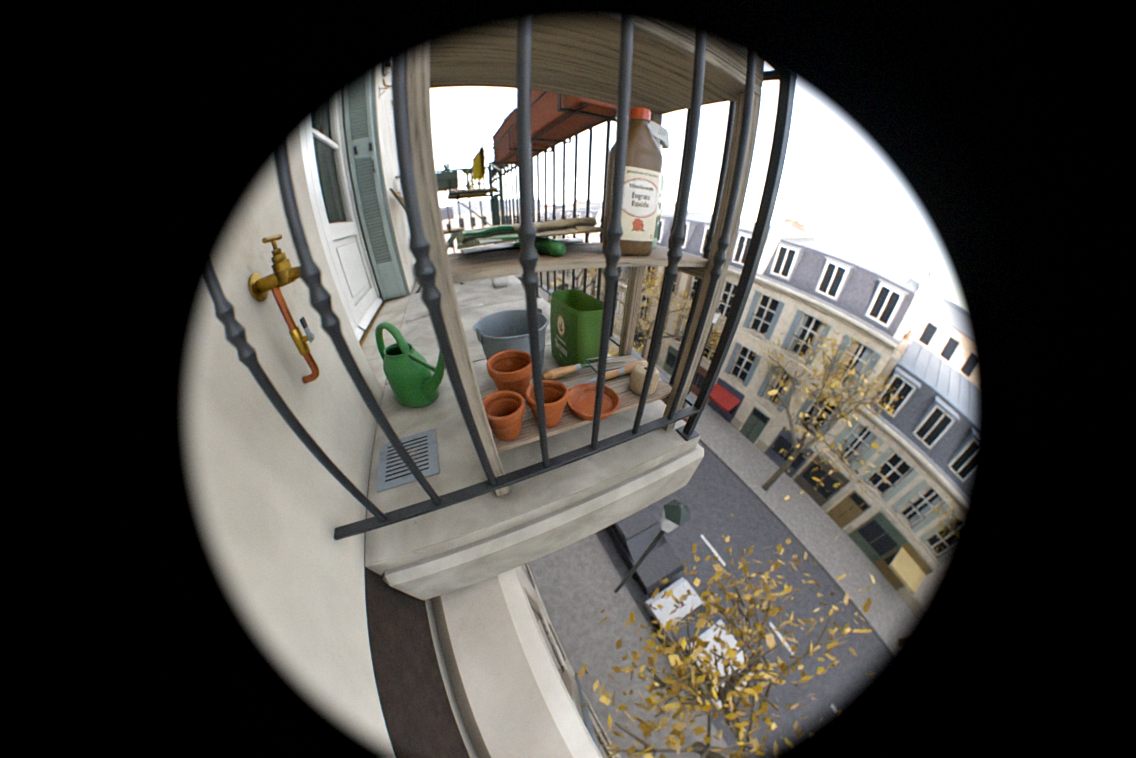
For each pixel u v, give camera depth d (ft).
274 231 0.901
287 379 1.073
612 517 2.325
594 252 1.342
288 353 1.107
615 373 2.281
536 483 1.923
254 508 0.641
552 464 1.651
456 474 1.944
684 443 2.278
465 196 5.432
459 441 2.208
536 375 1.155
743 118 0.714
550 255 1.193
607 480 1.983
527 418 1.900
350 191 3.614
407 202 0.550
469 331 3.974
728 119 0.980
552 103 1.507
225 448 0.560
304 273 0.502
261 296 0.841
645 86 0.902
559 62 0.705
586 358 2.716
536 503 1.795
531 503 1.793
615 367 2.399
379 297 5.367
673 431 2.385
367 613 1.110
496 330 2.770
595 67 0.749
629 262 1.250
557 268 1.114
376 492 1.748
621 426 2.419
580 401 2.028
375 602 1.244
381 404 2.553
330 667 0.623
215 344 0.545
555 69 0.771
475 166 4.024
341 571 1.073
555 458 1.689
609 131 1.871
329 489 1.260
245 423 0.702
